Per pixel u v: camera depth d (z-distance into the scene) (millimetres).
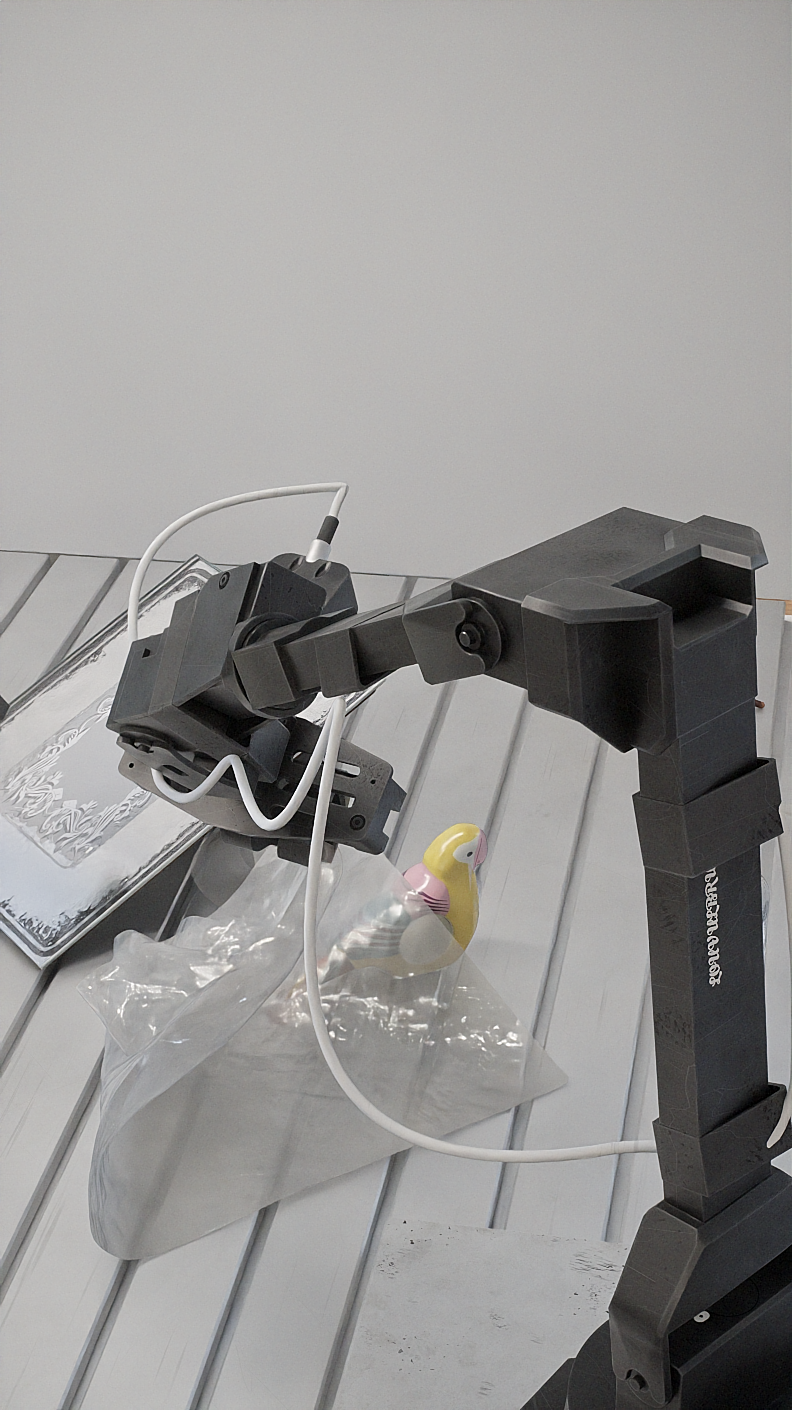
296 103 1660
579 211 1659
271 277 1729
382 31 1623
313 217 1700
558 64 1611
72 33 1666
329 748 924
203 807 1168
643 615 764
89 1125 1257
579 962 1376
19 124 1708
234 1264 1161
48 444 1835
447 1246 1143
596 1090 1272
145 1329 1123
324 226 1702
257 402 1782
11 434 1837
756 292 1664
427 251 1696
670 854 813
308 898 930
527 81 1620
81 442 1829
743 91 1595
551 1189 1203
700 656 785
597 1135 1240
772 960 1373
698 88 1600
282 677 956
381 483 1796
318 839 928
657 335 1694
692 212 1644
